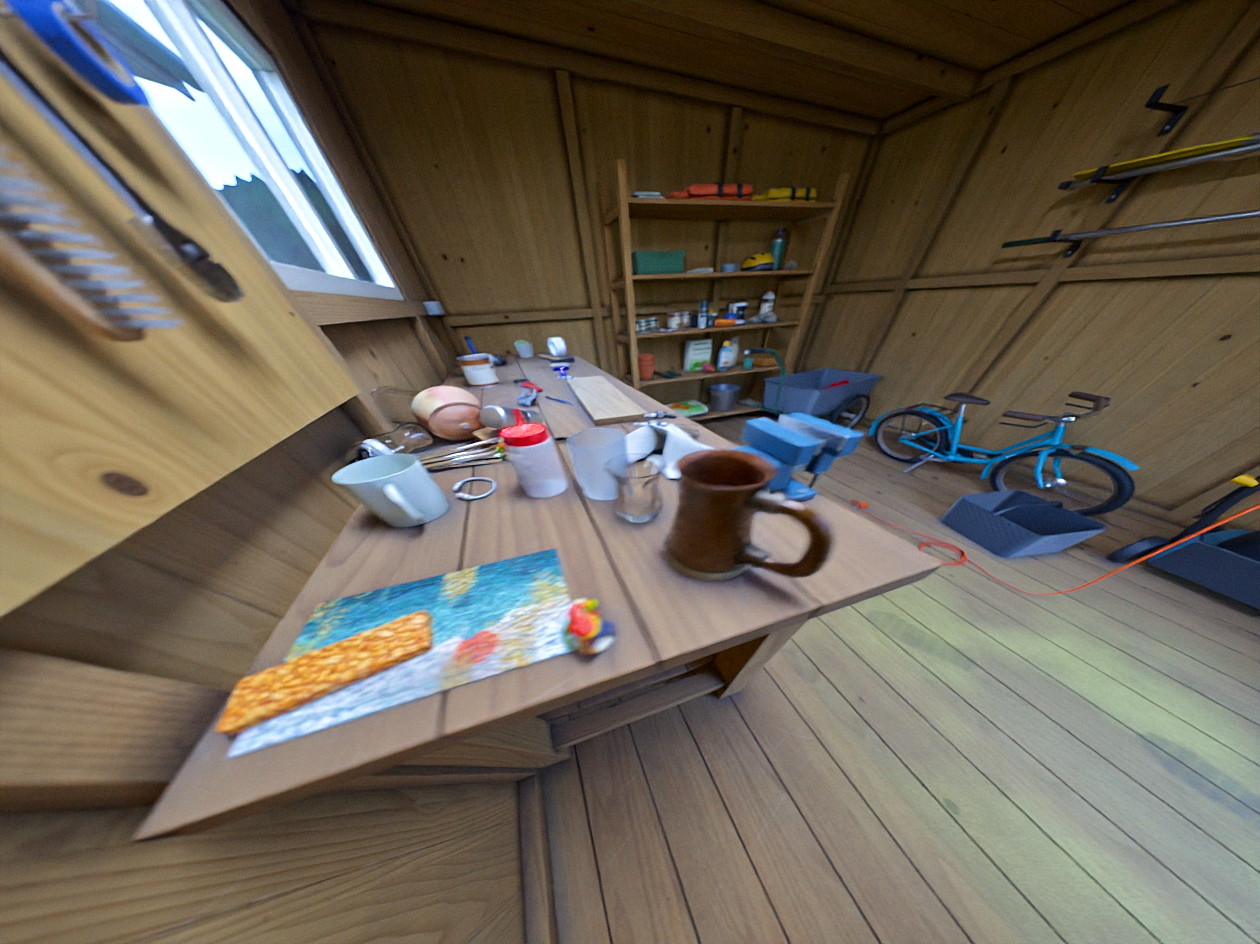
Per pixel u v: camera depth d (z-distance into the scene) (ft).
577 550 1.099
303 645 0.822
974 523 4.335
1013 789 2.248
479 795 1.774
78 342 0.657
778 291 7.548
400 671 0.750
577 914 1.874
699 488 0.718
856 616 3.496
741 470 0.863
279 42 2.982
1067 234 4.324
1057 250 4.729
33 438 0.553
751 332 8.367
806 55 4.103
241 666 0.896
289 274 1.635
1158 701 2.669
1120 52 3.840
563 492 1.445
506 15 3.842
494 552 1.111
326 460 1.539
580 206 5.494
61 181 0.730
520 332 6.697
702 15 3.595
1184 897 1.827
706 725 2.671
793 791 2.292
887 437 7.640
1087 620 3.329
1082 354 4.841
